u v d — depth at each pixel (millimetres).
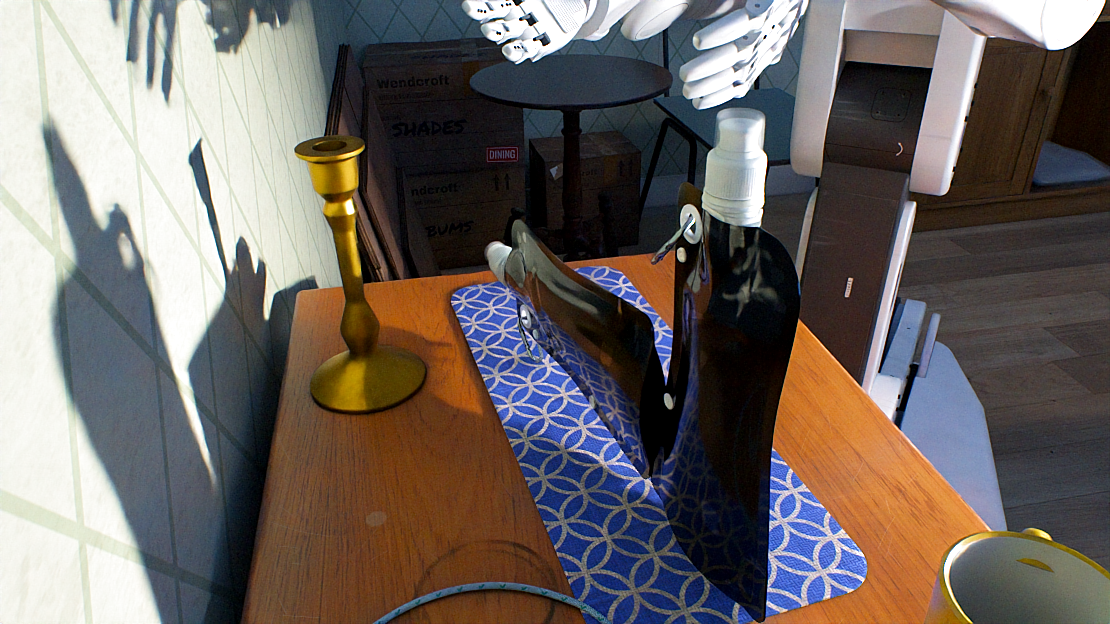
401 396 627
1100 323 2245
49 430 309
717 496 436
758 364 379
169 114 517
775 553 484
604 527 506
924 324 2262
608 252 2425
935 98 941
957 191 2722
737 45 446
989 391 1982
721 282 385
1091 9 746
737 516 426
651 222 2915
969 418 1283
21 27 326
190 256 527
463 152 2434
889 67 1013
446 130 2391
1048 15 726
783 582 465
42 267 319
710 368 411
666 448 498
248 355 659
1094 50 2945
